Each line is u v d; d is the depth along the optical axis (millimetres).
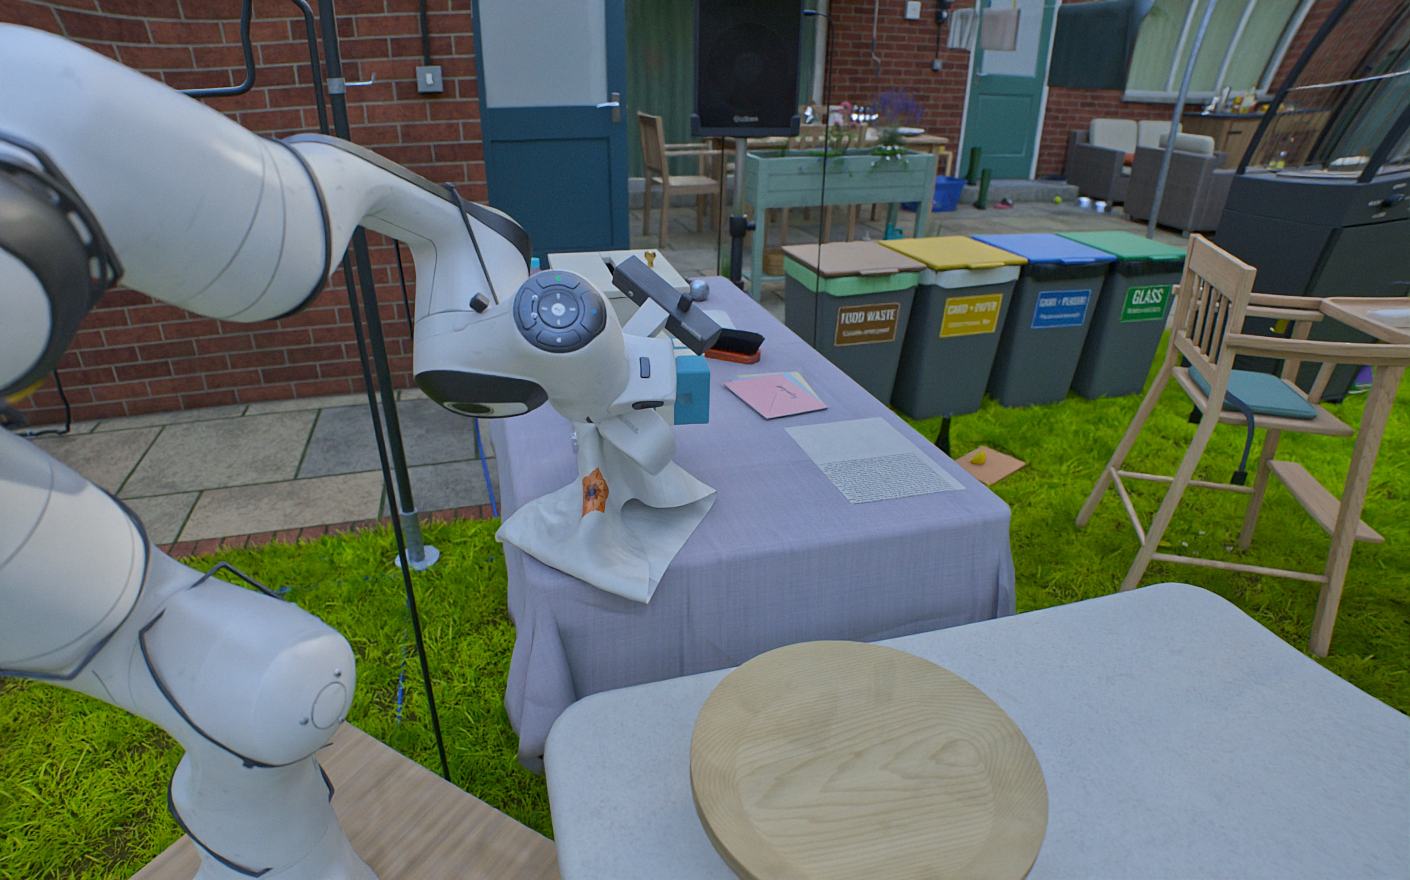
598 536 853
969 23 6097
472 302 599
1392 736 655
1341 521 1660
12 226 285
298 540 2240
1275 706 675
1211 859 544
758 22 2007
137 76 362
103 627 416
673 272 1292
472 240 620
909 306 2710
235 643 480
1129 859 543
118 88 345
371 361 3162
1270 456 2010
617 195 4496
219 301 425
